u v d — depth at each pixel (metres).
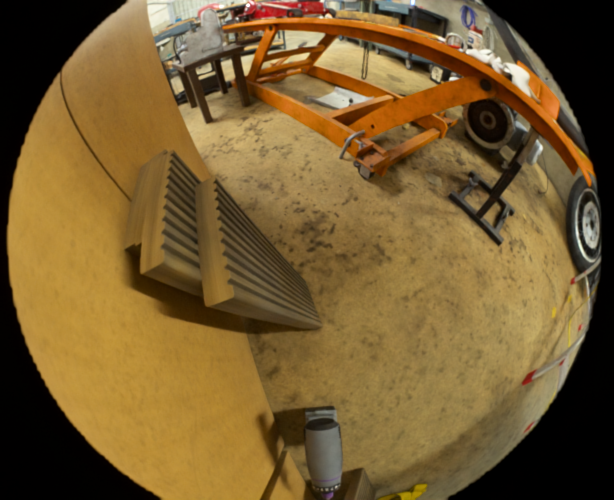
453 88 0.383
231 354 0.377
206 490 0.082
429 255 0.641
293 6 0.632
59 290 0.076
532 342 0.419
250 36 2.457
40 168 0.058
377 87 1.080
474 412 0.361
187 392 0.186
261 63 1.007
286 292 0.331
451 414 0.380
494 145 0.804
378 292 0.595
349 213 0.737
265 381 0.487
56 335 0.057
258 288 0.219
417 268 0.622
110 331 0.120
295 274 0.498
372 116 0.693
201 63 0.802
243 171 0.875
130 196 0.209
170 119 0.396
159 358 0.171
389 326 0.543
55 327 0.059
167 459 0.084
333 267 0.642
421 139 0.888
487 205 0.607
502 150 0.964
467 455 0.261
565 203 0.713
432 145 0.937
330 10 0.659
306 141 0.958
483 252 0.629
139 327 0.162
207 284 0.168
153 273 0.138
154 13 2.037
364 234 0.693
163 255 0.134
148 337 0.170
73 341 0.073
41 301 0.052
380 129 0.703
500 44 0.608
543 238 0.628
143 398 0.116
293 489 0.232
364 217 0.726
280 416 0.436
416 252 0.650
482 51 0.274
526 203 0.739
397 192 0.778
